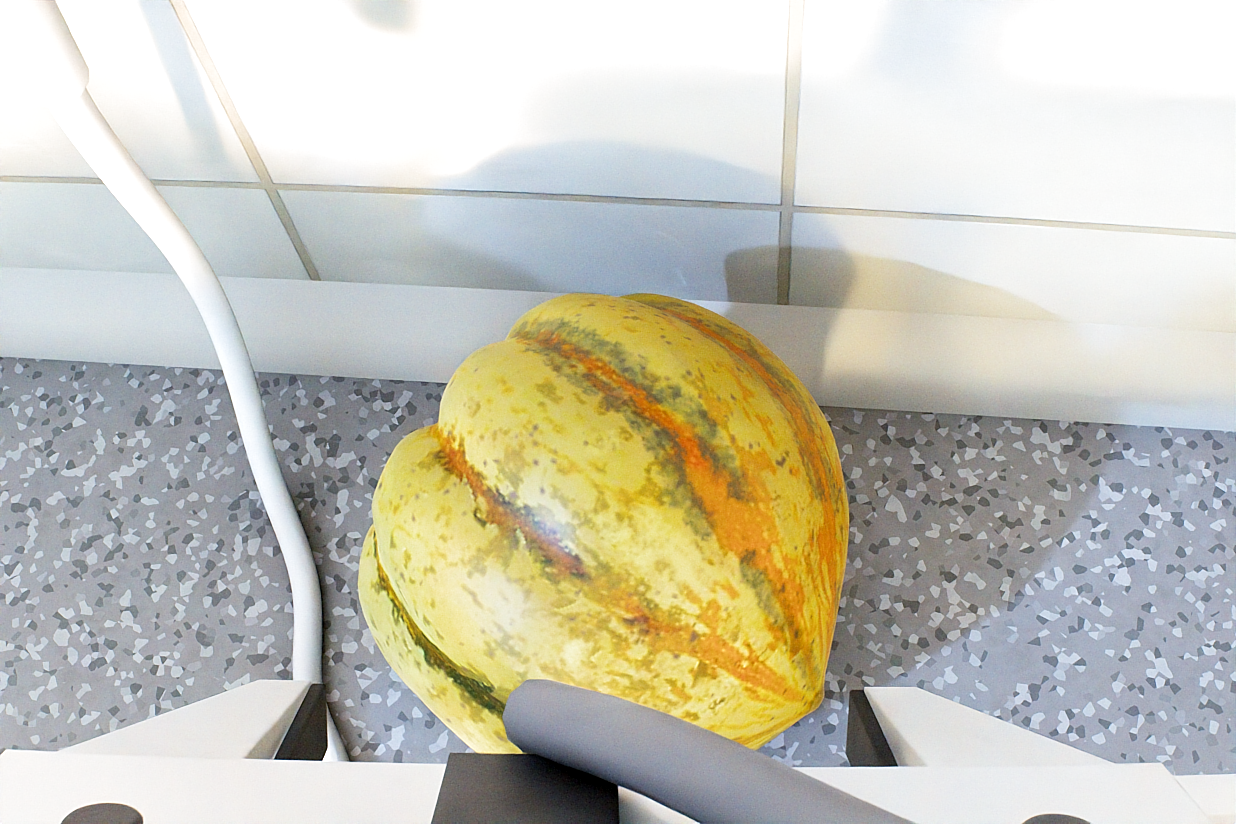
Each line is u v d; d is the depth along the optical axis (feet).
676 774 0.352
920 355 1.129
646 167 0.980
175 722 0.575
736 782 0.338
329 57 0.902
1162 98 0.852
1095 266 1.032
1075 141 0.901
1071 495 1.127
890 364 1.134
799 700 0.925
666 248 1.073
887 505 1.135
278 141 0.993
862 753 0.622
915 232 1.018
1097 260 1.025
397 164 1.006
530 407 0.861
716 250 1.069
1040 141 0.906
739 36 0.846
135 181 0.810
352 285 1.169
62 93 0.715
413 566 0.880
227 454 1.193
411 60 0.897
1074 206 0.967
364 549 0.953
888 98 0.884
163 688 1.120
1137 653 1.075
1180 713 1.055
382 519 0.904
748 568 0.861
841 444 1.157
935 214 0.995
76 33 0.899
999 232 1.006
